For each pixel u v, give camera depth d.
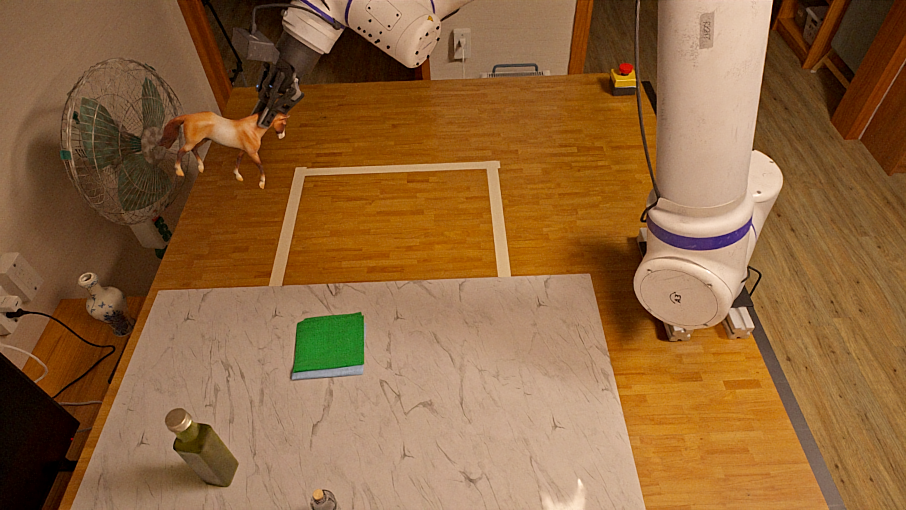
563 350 1.176
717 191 0.825
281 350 1.193
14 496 1.226
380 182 1.538
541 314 1.237
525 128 1.681
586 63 3.658
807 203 2.764
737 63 0.702
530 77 1.862
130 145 1.579
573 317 1.230
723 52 0.692
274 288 1.304
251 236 1.416
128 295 2.124
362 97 1.810
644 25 3.967
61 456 1.371
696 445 1.038
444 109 1.755
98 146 1.479
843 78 3.297
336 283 1.310
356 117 1.739
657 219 0.901
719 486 0.989
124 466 1.038
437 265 1.338
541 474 1.009
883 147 2.906
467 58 2.697
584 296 1.266
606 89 1.805
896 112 2.812
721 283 0.897
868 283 2.435
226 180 1.560
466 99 1.788
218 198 1.512
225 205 1.494
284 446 1.055
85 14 1.928
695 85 0.729
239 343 1.207
